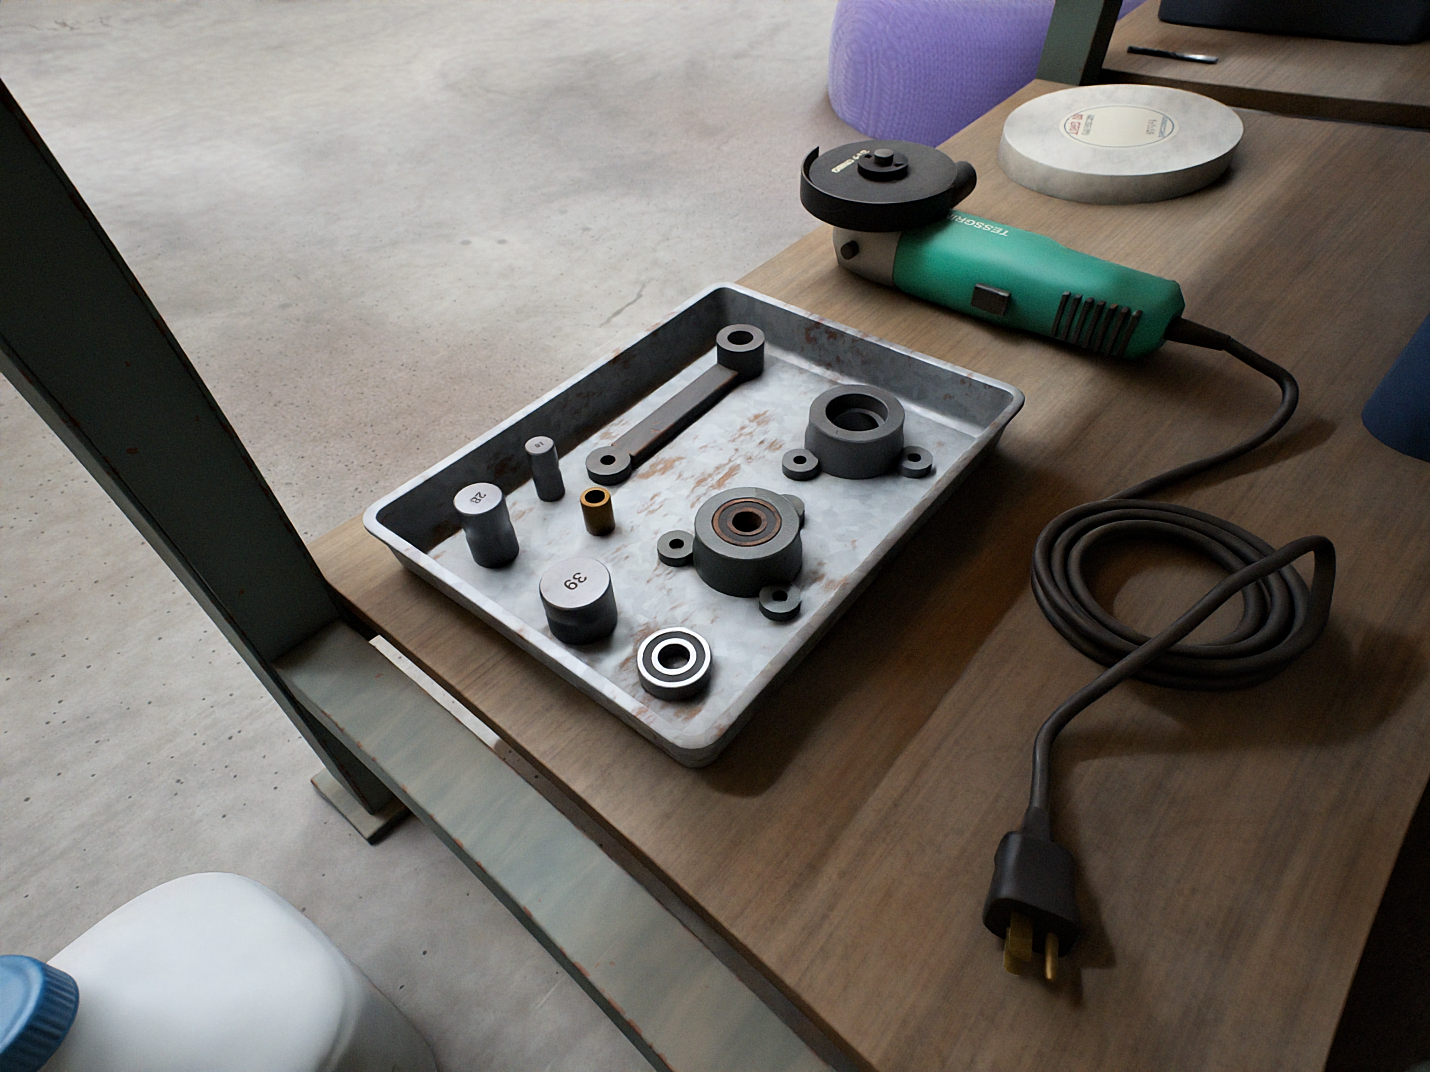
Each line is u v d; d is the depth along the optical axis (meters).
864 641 0.461
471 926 0.581
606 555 0.507
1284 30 0.999
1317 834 0.385
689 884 0.374
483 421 0.962
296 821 0.639
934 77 1.319
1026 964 0.350
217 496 0.421
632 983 0.366
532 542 0.517
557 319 1.104
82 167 1.402
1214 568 0.488
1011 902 0.336
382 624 0.482
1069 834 0.385
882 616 0.472
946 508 0.530
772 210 1.291
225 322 1.110
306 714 0.530
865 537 0.509
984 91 1.301
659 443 0.574
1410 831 0.524
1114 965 0.349
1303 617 0.444
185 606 0.786
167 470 0.399
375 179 1.389
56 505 0.882
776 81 1.631
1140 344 0.593
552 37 1.822
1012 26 1.261
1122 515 0.499
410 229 1.277
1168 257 0.718
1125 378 0.612
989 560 0.498
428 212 1.313
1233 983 0.346
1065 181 0.787
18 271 0.332
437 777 0.435
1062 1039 0.333
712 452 0.570
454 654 0.465
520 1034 0.537
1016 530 0.514
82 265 0.344
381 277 1.184
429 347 1.066
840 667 0.449
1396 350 0.615
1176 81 0.959
